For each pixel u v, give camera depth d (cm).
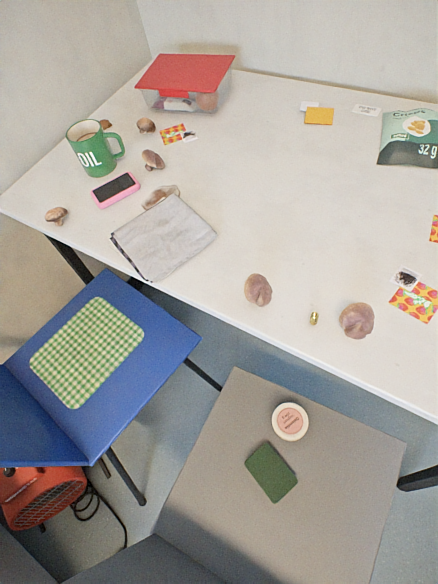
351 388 123.8
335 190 71.2
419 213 65.3
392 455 71.9
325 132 80.6
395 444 72.9
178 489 74.5
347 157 75.5
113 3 97.4
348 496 69.5
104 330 96.9
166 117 92.8
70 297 125.9
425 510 103.3
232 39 96.7
